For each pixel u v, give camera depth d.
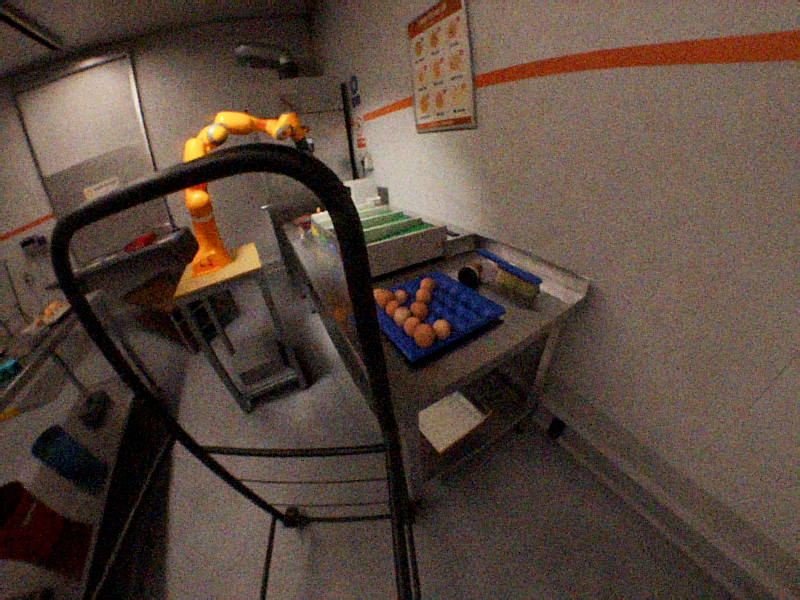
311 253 1.267
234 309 2.329
